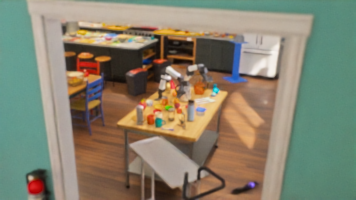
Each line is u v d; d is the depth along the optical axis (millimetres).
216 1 1476
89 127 5075
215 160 4541
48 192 2295
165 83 4584
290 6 1381
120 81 7579
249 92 7218
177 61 9352
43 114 2073
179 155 2873
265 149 4869
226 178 4149
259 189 3956
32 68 1974
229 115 6007
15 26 1909
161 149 2962
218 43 8302
